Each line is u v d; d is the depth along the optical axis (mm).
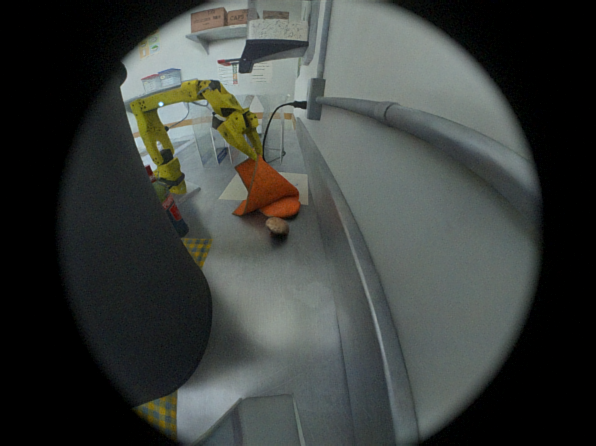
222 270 231
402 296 106
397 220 118
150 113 184
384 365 84
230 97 198
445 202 71
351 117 190
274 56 421
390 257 127
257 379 134
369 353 106
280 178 310
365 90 141
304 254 269
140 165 79
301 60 752
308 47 367
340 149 244
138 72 843
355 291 147
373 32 90
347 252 173
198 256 242
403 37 60
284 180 317
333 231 224
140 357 53
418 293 90
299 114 931
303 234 301
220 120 260
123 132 53
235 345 159
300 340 173
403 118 76
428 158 80
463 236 59
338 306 192
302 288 225
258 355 155
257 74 1289
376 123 134
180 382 104
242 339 166
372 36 94
